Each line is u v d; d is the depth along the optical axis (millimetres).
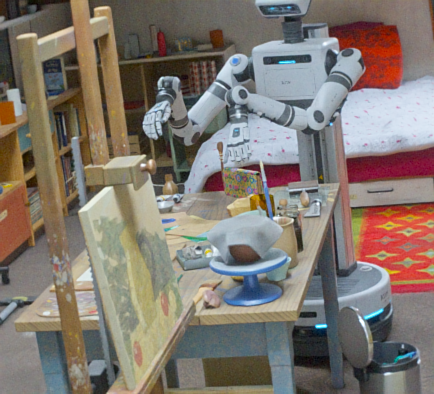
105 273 2252
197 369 4544
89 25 2372
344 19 8256
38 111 2145
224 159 3857
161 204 4028
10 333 5211
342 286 4511
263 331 2964
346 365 4396
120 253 2362
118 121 2657
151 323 2473
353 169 6530
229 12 8399
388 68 7836
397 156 6477
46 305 3113
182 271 3292
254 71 4358
